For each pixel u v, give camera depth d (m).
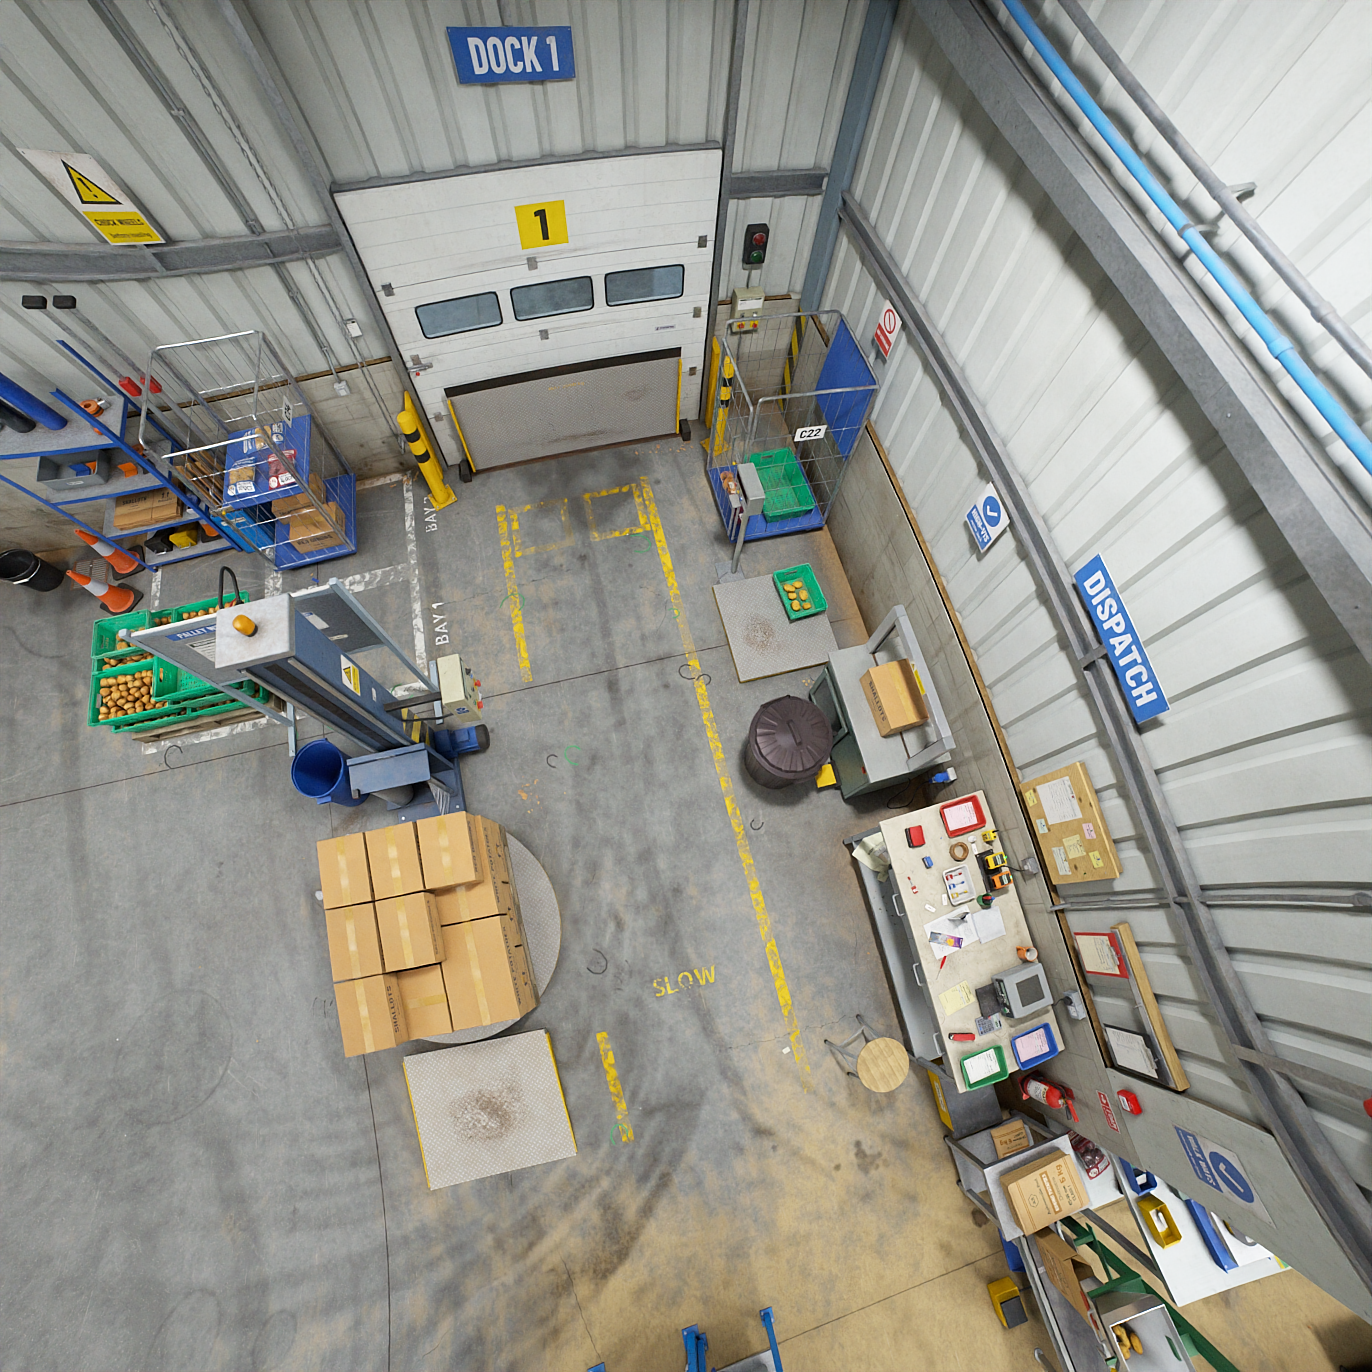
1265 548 1.792
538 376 4.543
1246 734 1.983
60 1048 3.641
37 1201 3.411
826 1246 3.561
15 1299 3.295
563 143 3.227
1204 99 1.700
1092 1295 2.862
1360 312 1.482
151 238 3.062
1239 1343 3.568
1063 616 2.819
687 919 4.242
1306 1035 1.999
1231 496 1.863
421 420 4.704
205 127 2.781
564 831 4.386
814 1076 3.930
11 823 4.071
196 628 2.974
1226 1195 2.374
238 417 4.206
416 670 4.180
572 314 4.240
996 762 3.580
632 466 5.446
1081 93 1.902
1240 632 1.936
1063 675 2.934
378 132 2.941
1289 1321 3.628
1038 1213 3.099
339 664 2.893
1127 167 1.805
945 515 3.686
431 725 4.567
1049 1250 3.163
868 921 4.308
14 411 3.513
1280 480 1.569
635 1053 3.917
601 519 5.242
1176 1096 2.509
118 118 2.736
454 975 3.377
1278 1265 3.005
